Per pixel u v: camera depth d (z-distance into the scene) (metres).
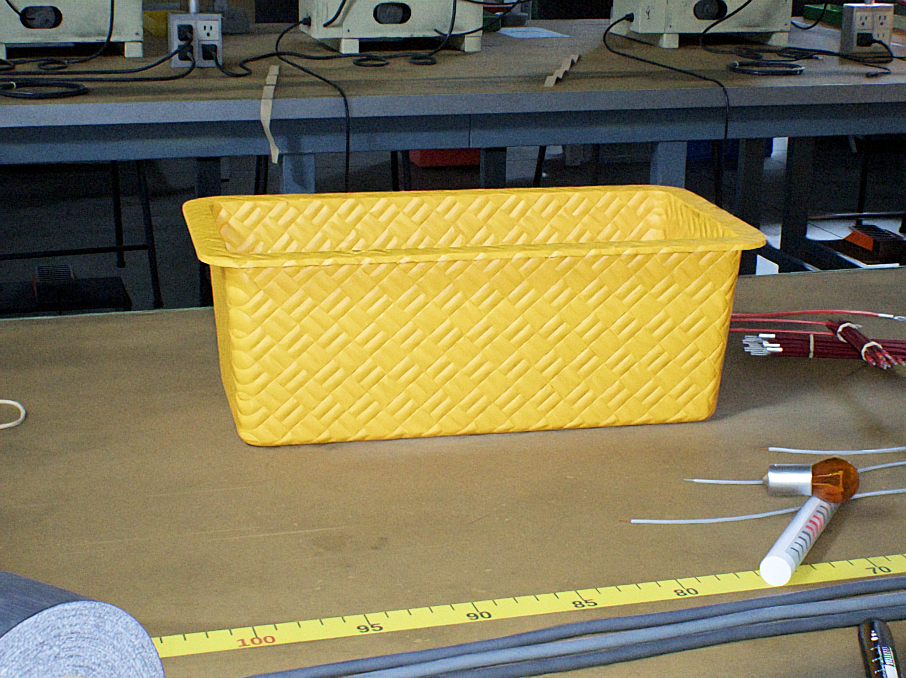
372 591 0.788
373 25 3.662
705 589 0.796
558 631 0.742
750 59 3.707
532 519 0.875
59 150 2.988
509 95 3.156
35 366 1.107
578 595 0.787
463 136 3.193
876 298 1.312
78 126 2.986
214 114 3.009
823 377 1.116
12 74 3.261
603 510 0.888
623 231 1.117
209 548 0.832
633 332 0.991
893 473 0.948
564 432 1.004
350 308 0.947
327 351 0.953
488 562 0.822
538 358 0.983
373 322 0.953
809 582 0.806
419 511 0.882
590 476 0.935
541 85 3.261
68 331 1.186
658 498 0.906
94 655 0.528
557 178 6.361
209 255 0.921
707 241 0.974
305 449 0.968
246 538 0.845
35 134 2.969
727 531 0.864
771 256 4.519
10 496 0.892
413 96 3.104
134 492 0.900
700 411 1.018
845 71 3.542
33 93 2.977
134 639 0.544
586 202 1.108
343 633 0.746
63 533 0.846
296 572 0.807
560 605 0.777
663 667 0.721
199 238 0.958
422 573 0.809
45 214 5.610
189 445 0.971
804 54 3.740
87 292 4.216
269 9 4.867
